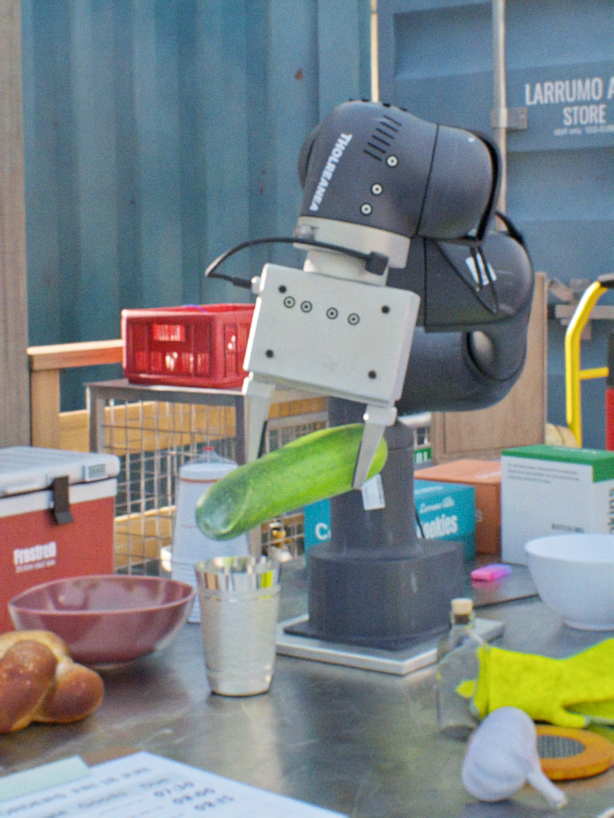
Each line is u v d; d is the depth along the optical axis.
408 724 1.298
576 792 1.135
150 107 5.349
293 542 4.571
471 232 1.352
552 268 4.482
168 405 4.151
